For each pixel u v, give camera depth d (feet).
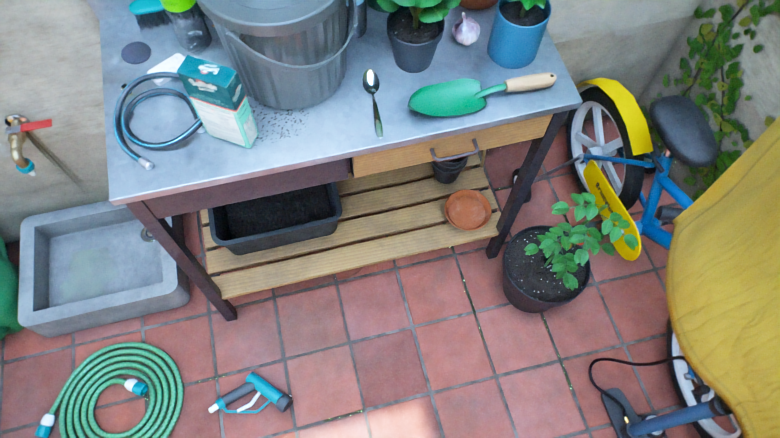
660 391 5.471
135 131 3.534
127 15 3.951
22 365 5.586
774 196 1.427
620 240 5.464
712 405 3.826
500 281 5.950
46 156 5.102
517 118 3.616
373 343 5.662
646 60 6.077
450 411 5.384
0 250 5.815
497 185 6.460
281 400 5.279
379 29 3.905
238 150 3.475
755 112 5.111
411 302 5.848
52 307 5.398
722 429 4.914
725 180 1.769
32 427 5.338
